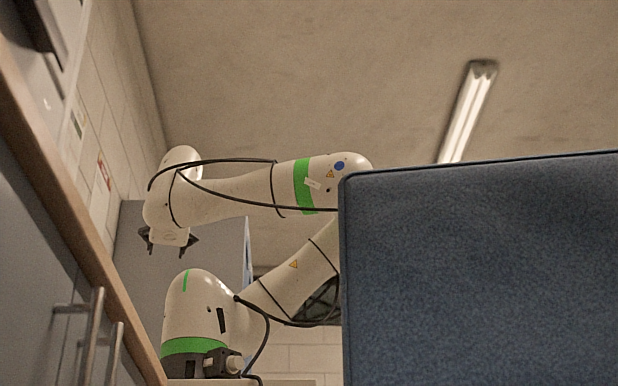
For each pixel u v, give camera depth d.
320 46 3.205
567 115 3.678
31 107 0.534
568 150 3.955
